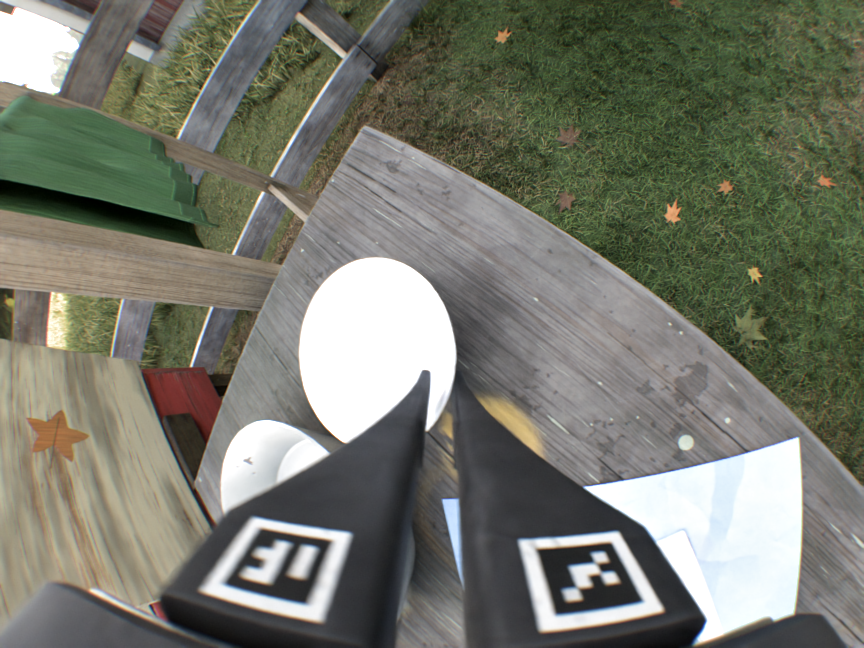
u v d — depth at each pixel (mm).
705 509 140
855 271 548
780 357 664
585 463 174
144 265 270
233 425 323
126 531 486
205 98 876
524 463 79
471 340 208
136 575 431
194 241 454
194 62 2121
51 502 391
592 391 175
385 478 71
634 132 860
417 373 214
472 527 59
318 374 187
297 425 275
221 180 1870
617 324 170
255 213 1318
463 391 137
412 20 1169
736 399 139
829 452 110
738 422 137
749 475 131
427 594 214
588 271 178
